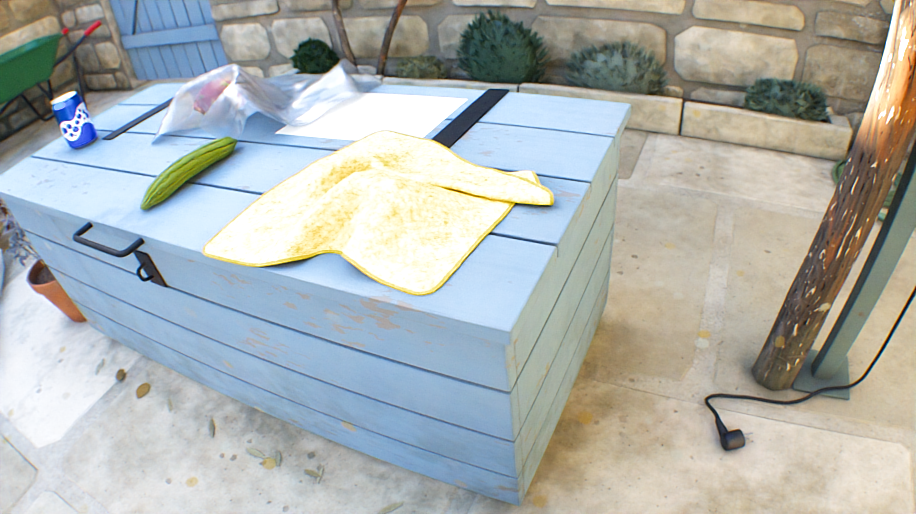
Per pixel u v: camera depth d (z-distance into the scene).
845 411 0.866
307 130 0.819
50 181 0.806
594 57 1.751
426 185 0.574
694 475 0.819
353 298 0.507
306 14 2.204
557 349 0.727
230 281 0.636
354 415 0.758
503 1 1.840
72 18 2.799
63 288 1.062
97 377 1.091
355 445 0.850
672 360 1.026
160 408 1.014
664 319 1.118
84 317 1.242
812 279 0.782
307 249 0.545
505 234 0.557
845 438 0.820
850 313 0.810
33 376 1.095
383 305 0.494
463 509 0.819
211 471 0.889
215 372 0.908
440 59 2.123
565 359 0.803
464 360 0.539
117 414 1.001
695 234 1.341
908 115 0.555
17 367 1.122
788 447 0.830
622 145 1.755
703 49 1.673
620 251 1.313
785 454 0.820
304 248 0.543
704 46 1.665
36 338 1.210
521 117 0.783
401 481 0.866
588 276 0.827
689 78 1.763
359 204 0.546
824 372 0.916
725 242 1.309
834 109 1.612
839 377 0.923
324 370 0.692
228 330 0.744
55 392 1.053
